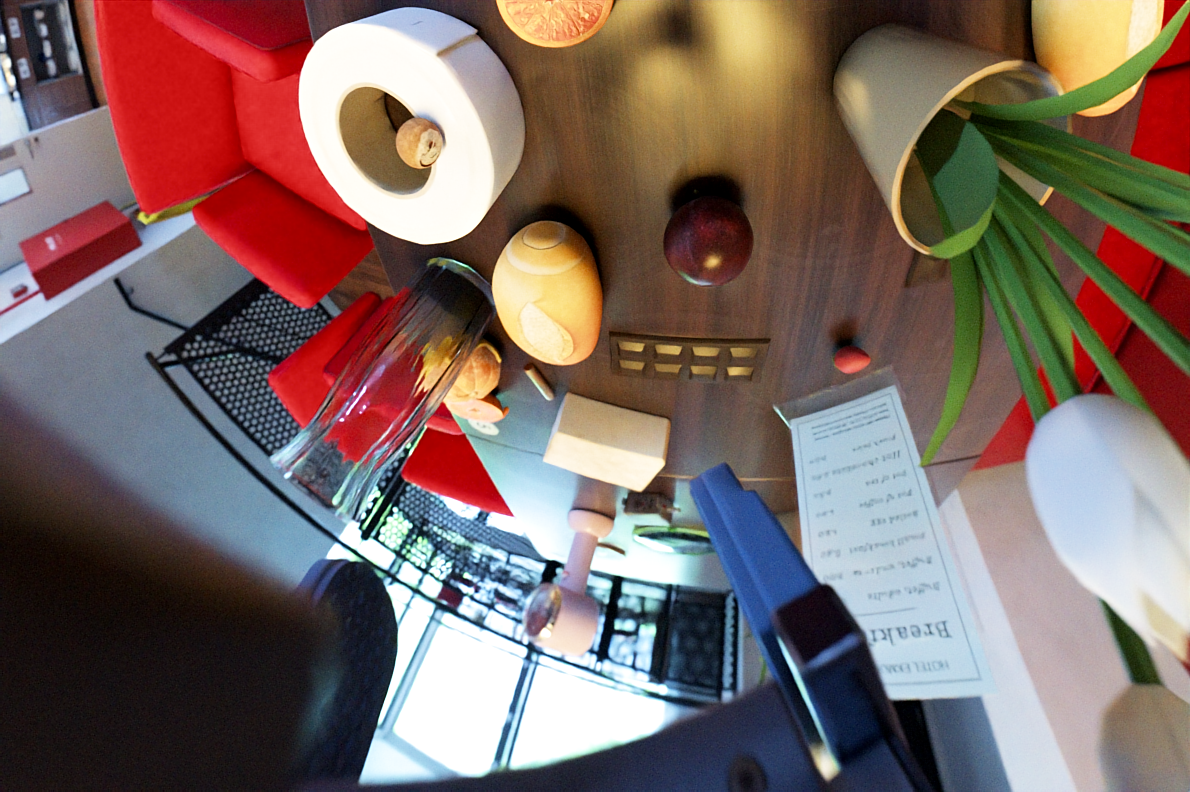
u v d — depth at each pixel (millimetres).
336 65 243
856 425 200
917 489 126
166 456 1384
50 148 1927
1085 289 369
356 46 233
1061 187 59
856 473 164
